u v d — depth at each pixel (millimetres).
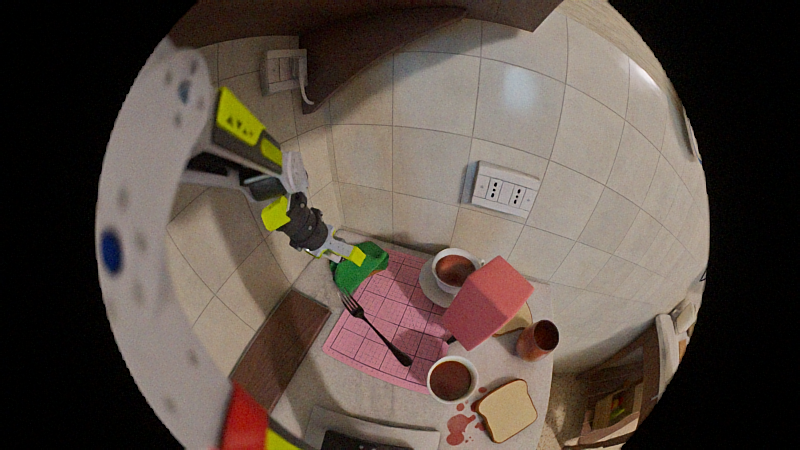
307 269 462
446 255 438
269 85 200
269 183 197
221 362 208
